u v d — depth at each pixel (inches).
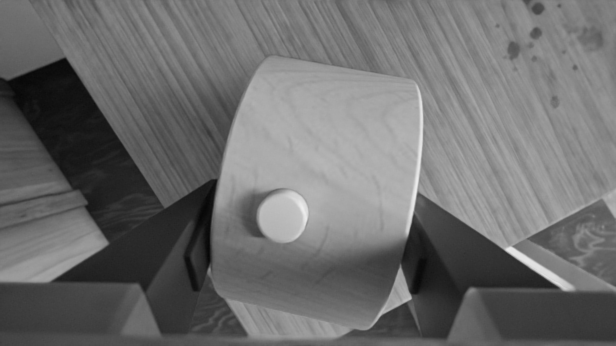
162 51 6.53
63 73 44.01
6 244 34.10
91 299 2.04
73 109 44.44
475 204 6.28
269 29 6.29
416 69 6.11
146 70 6.61
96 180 45.26
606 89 5.85
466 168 6.22
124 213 45.40
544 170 6.10
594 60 5.81
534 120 6.02
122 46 6.60
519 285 2.34
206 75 6.50
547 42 5.85
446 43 6.02
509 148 6.11
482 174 6.21
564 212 6.14
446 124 6.17
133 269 2.49
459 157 6.21
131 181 44.78
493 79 6.01
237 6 6.30
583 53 5.82
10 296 2.06
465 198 6.29
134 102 6.71
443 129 6.19
